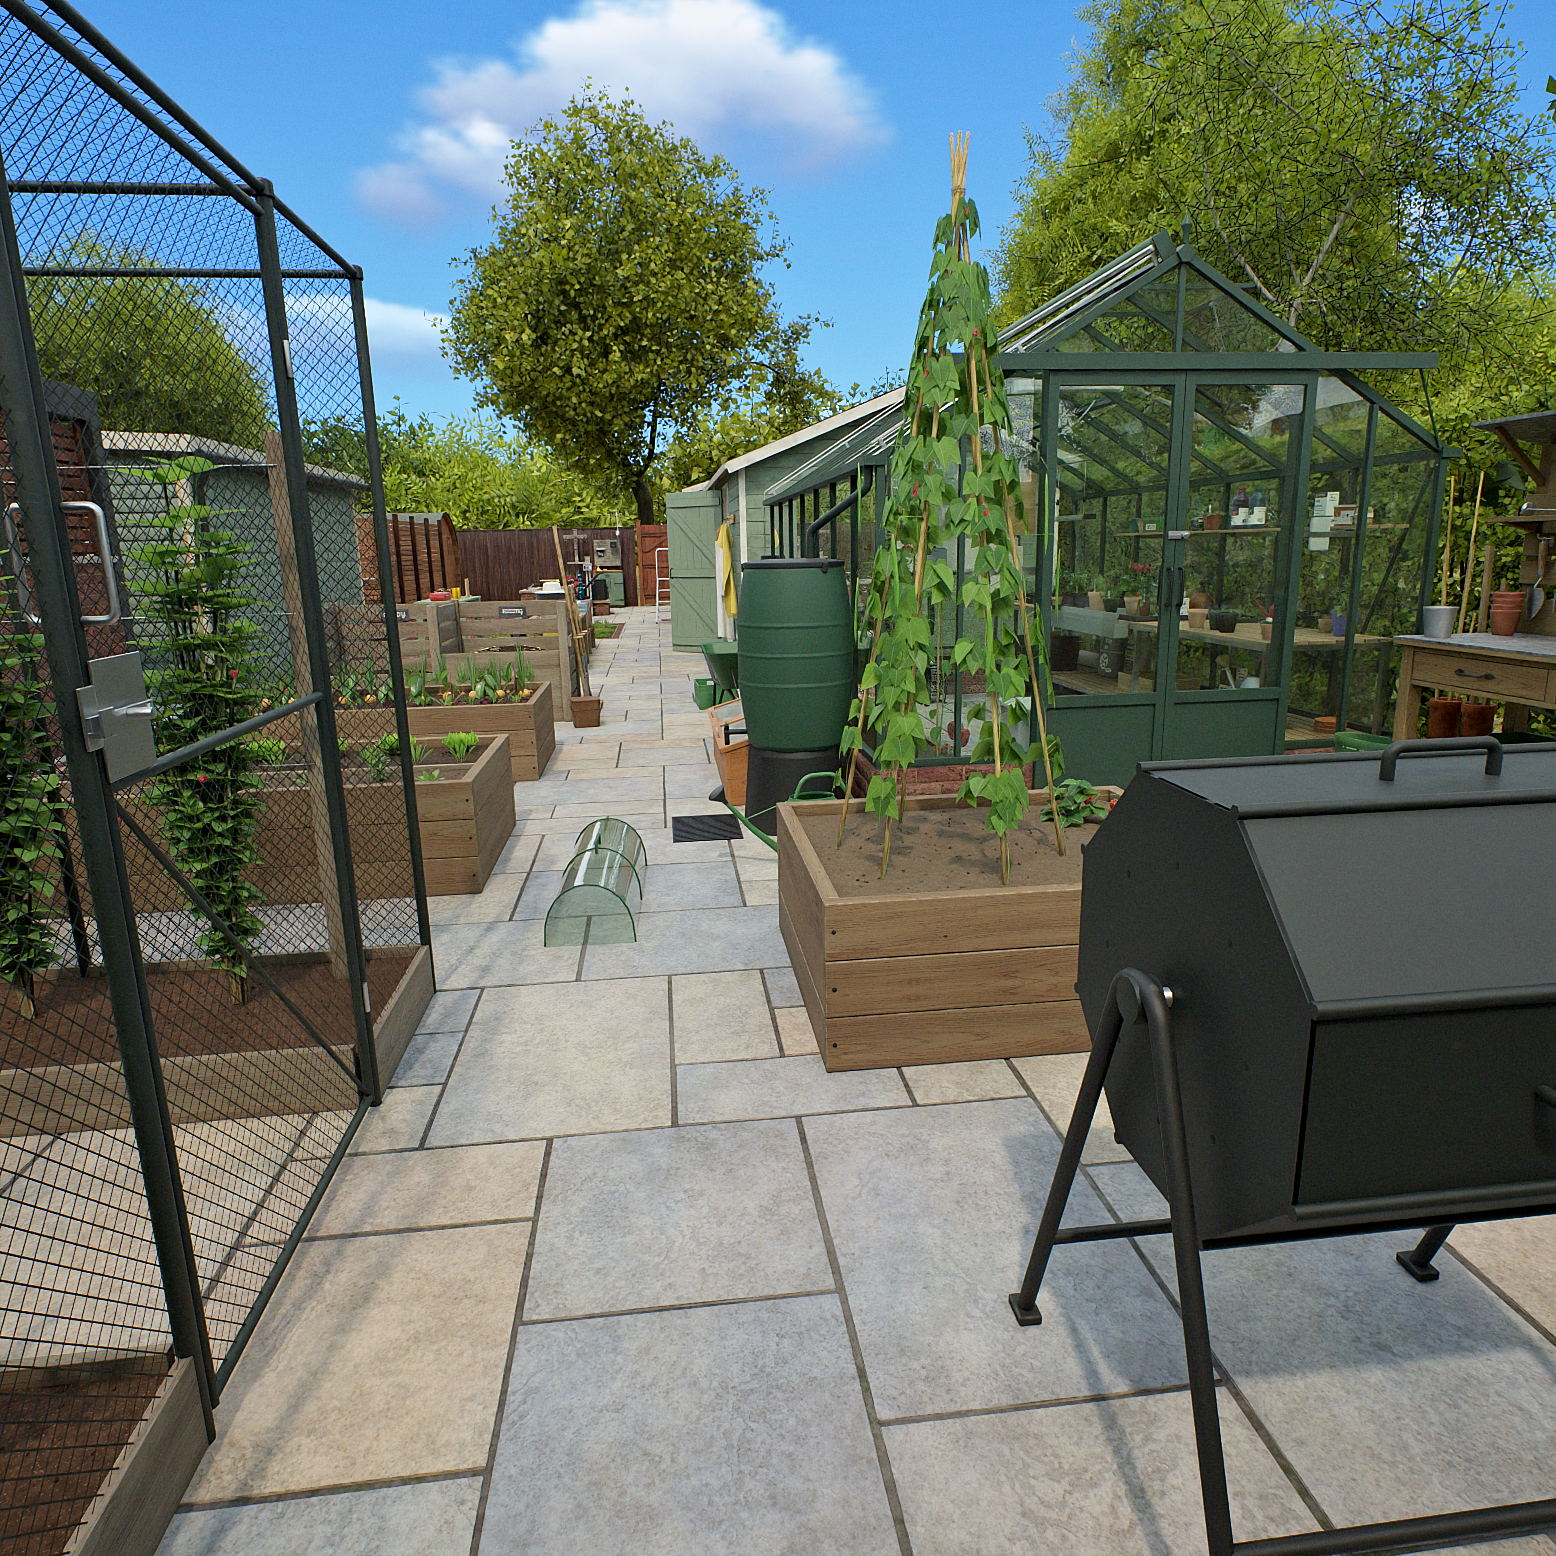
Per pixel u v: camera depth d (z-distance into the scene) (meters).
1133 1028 1.330
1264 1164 1.044
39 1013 2.648
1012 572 2.600
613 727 7.457
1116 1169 2.100
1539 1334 1.645
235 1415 1.545
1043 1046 2.561
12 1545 1.215
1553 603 3.872
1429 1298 1.728
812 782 4.515
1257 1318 1.693
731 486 10.620
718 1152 2.189
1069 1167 1.473
